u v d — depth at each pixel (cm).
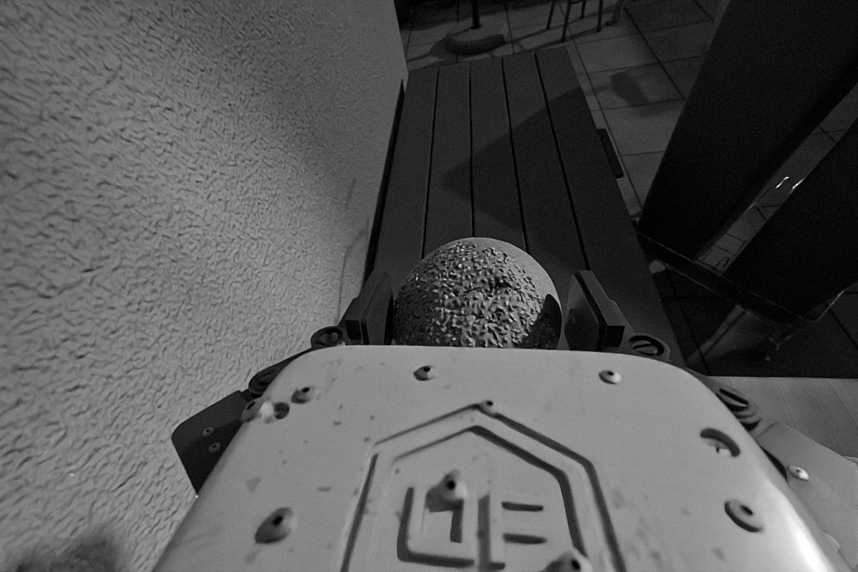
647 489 5.3
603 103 193.8
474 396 7.1
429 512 5.3
